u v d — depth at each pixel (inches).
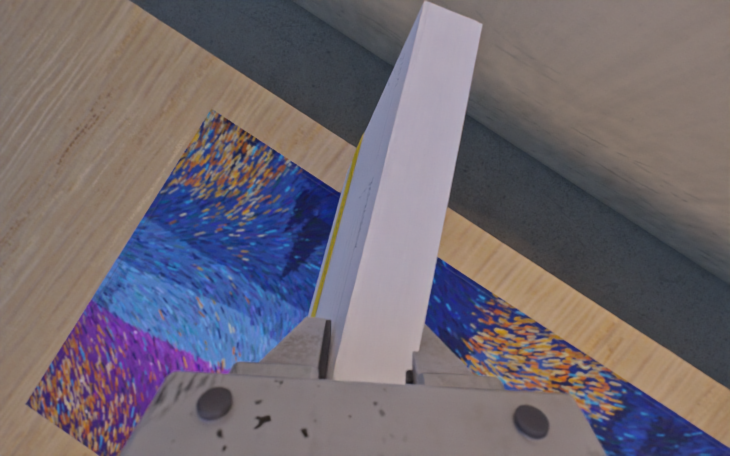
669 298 42.38
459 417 2.68
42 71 16.09
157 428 2.46
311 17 43.65
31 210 16.33
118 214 16.11
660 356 14.99
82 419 16.49
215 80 15.66
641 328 42.68
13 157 16.30
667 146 25.36
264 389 2.78
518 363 15.30
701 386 14.94
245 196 15.72
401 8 30.06
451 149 4.97
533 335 15.22
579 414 2.78
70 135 16.11
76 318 16.38
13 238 16.43
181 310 16.06
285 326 15.81
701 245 36.78
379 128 6.53
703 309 42.21
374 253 4.47
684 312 42.34
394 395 2.81
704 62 17.59
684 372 14.96
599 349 15.12
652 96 21.81
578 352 15.14
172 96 15.79
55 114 16.12
